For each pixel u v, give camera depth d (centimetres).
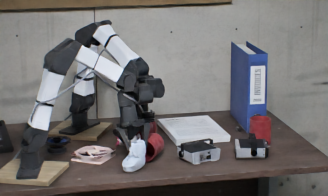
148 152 308.7
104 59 287.8
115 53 315.1
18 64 348.2
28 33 346.1
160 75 363.5
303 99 382.0
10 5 338.5
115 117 357.5
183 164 297.8
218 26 364.3
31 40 347.1
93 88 330.5
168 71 363.9
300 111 383.1
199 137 321.1
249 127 320.6
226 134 325.0
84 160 299.8
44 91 280.8
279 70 375.9
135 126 292.1
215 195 360.0
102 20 351.8
